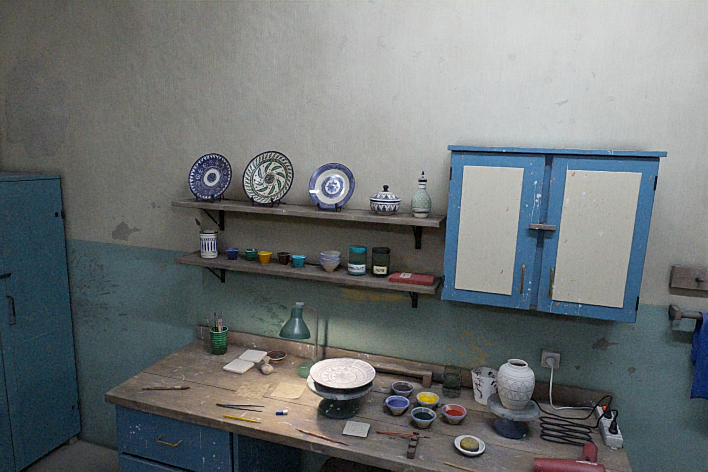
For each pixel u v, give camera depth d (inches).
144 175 95.15
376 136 79.35
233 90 85.97
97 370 108.09
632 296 62.20
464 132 74.92
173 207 94.27
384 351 85.38
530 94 71.10
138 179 95.77
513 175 64.04
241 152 87.60
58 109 98.90
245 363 85.69
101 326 105.42
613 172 60.31
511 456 62.69
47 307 101.02
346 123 80.56
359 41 77.55
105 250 101.36
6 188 90.72
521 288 64.98
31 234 96.16
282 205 83.94
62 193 102.56
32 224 96.17
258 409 71.88
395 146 78.66
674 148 66.63
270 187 81.61
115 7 90.61
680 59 64.67
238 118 86.62
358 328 86.19
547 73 69.93
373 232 82.37
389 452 62.72
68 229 103.78
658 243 69.24
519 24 69.97
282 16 80.82
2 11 99.16
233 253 85.61
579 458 62.72
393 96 77.37
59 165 101.49
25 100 101.21
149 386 77.58
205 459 71.46
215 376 81.58
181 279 96.51
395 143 78.57
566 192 62.39
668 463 73.80
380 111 78.44
